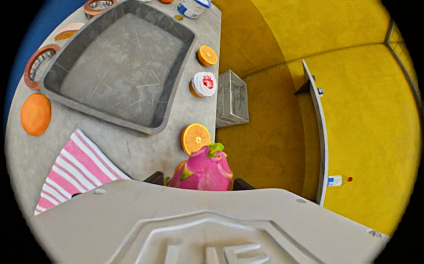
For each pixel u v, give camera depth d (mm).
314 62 696
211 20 402
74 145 72
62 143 61
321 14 266
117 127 144
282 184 785
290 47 737
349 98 431
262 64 1087
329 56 551
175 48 239
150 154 183
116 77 139
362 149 302
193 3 217
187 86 263
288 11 395
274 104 1022
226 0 438
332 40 413
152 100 194
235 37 793
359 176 272
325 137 464
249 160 1102
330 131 566
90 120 106
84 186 74
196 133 229
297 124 814
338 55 466
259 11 483
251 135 1155
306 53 722
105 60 118
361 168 275
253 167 1049
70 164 63
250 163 1085
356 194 241
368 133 271
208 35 359
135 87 169
